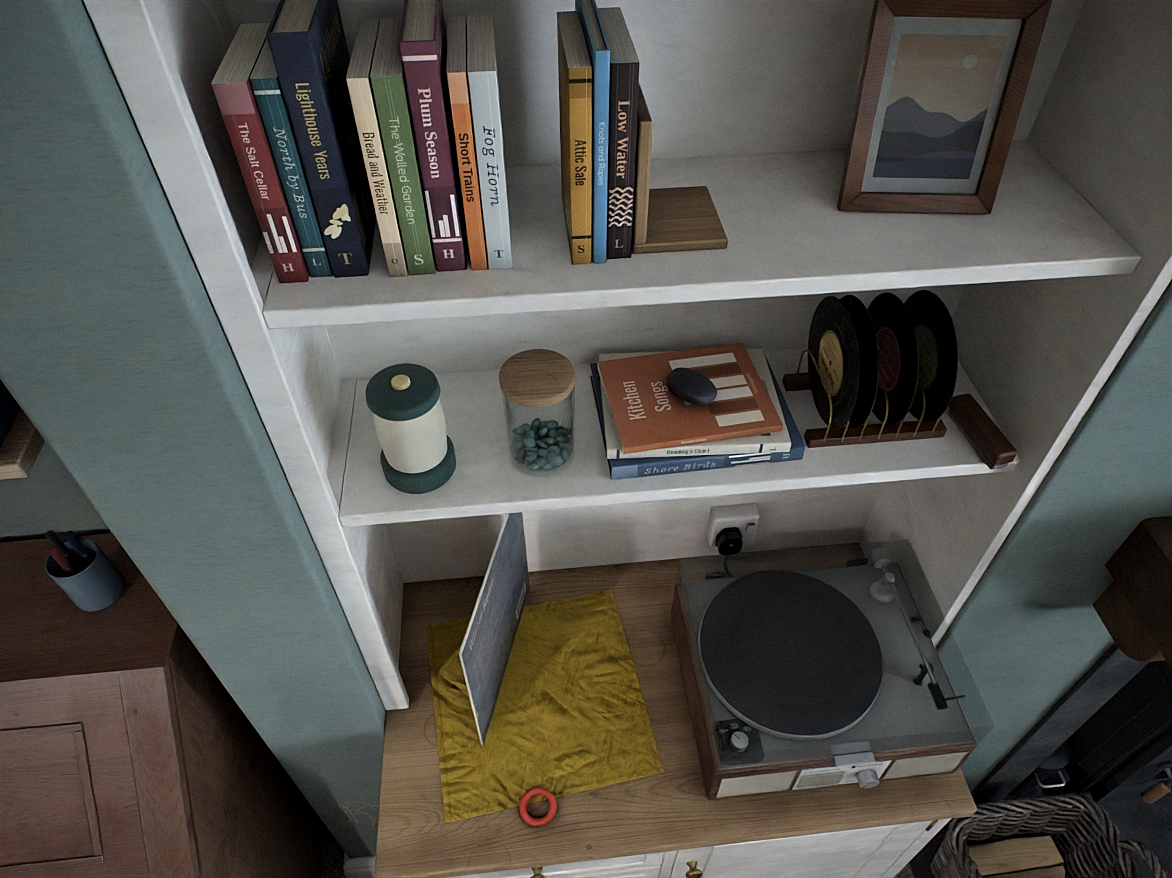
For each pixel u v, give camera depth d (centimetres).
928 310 104.3
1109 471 104.3
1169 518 113.3
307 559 100.1
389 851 123.6
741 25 86.8
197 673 129.3
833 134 97.2
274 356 80.1
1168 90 78.5
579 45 70.8
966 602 127.1
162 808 121.7
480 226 77.6
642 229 81.0
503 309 79.3
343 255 78.5
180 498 88.9
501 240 79.0
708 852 136.0
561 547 153.5
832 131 96.9
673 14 85.2
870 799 129.1
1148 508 111.8
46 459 123.3
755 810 127.9
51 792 120.0
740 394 107.0
